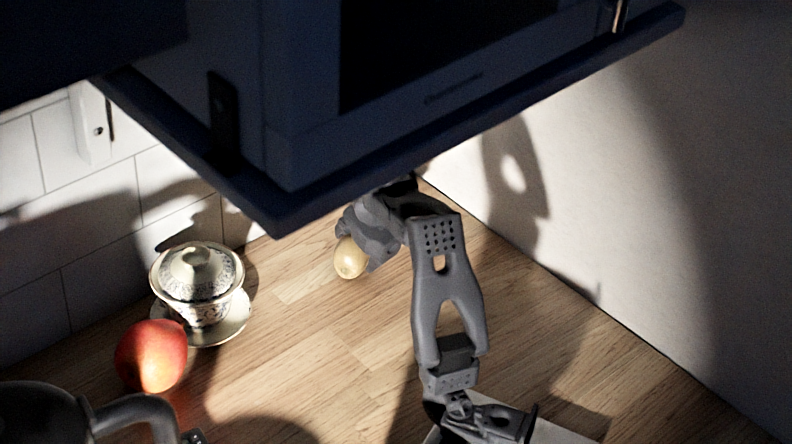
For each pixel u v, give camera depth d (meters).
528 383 1.317
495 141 1.429
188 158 0.923
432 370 1.170
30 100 0.730
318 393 1.287
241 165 0.906
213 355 1.318
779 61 1.081
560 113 1.325
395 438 1.249
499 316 1.390
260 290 1.397
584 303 1.415
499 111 0.988
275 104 0.822
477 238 1.489
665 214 1.269
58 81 0.737
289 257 1.442
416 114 0.916
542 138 1.364
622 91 1.241
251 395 1.279
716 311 1.273
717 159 1.184
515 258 1.466
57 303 1.287
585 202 1.356
